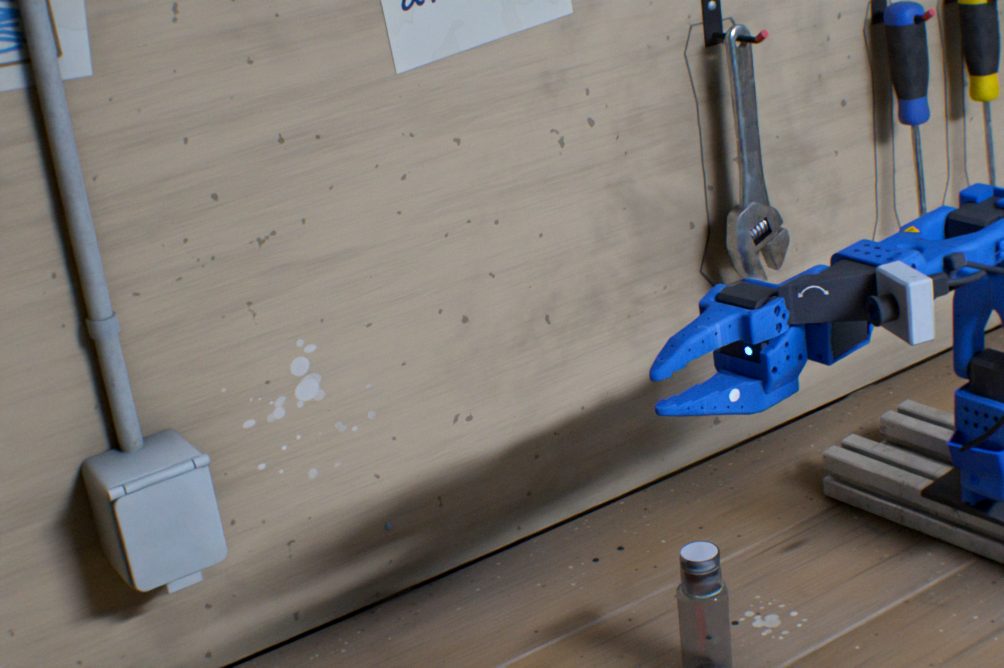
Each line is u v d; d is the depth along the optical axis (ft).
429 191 3.764
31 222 3.263
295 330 3.676
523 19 3.766
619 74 3.963
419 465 3.971
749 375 2.951
